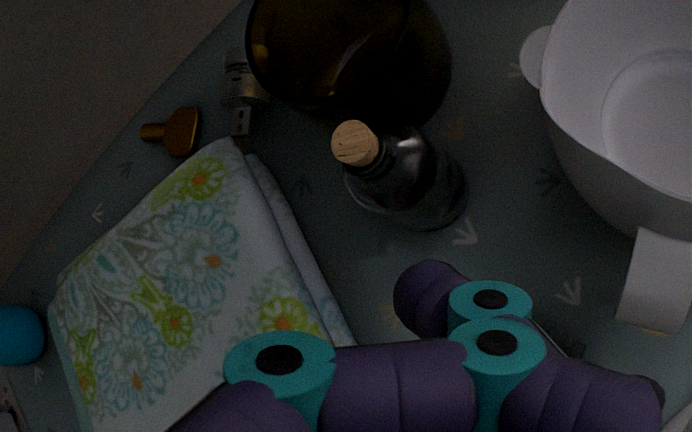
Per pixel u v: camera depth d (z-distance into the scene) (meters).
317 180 0.321
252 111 0.328
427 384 0.071
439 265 0.118
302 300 0.272
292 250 0.301
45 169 0.412
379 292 0.298
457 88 0.296
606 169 0.169
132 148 0.383
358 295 0.302
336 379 0.071
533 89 0.280
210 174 0.297
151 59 0.397
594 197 0.186
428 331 0.110
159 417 0.294
